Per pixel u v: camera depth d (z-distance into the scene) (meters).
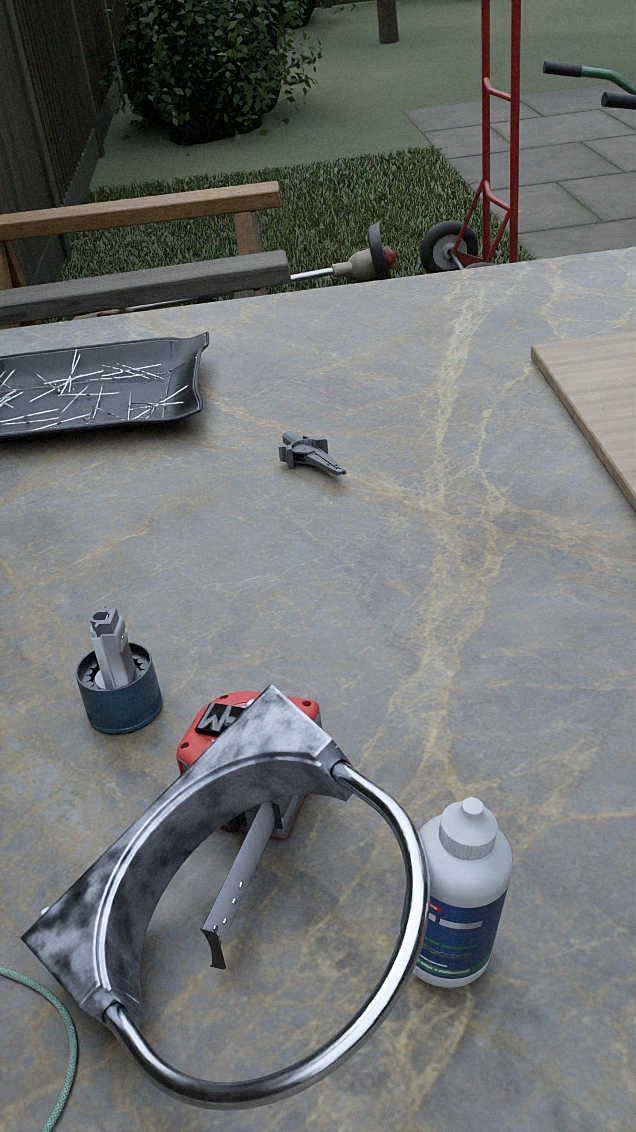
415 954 0.379
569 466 0.814
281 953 0.476
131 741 0.605
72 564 0.771
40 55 4.197
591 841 0.511
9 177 3.308
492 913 0.419
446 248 3.366
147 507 0.829
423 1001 0.449
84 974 0.427
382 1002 0.369
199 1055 0.439
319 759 0.456
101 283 1.850
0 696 0.651
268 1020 0.449
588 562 0.705
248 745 0.480
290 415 0.941
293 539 0.767
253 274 1.836
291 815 0.529
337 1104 0.416
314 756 0.454
